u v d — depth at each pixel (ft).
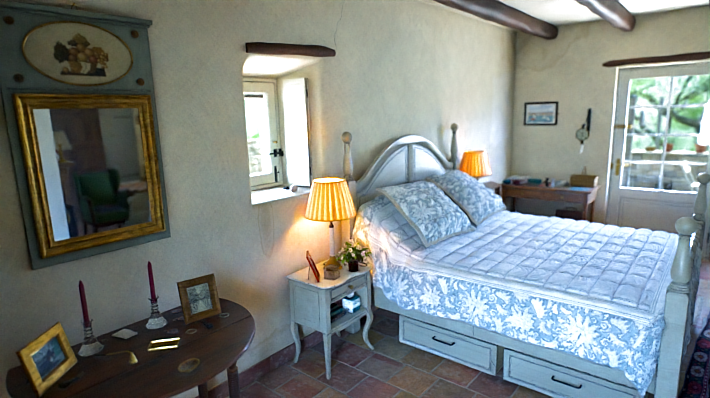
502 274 9.034
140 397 5.475
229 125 8.669
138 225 7.377
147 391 5.591
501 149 19.314
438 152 14.394
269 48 9.109
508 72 19.034
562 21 17.278
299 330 10.771
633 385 7.312
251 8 8.781
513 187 18.782
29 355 5.531
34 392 5.512
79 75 6.508
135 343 6.786
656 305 7.424
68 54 6.374
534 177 19.821
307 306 9.856
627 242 10.707
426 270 9.893
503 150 19.500
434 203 11.278
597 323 7.597
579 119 18.276
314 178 11.100
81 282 6.393
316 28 10.178
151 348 6.544
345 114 11.250
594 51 17.530
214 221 8.632
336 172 11.214
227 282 9.013
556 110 18.725
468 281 9.174
